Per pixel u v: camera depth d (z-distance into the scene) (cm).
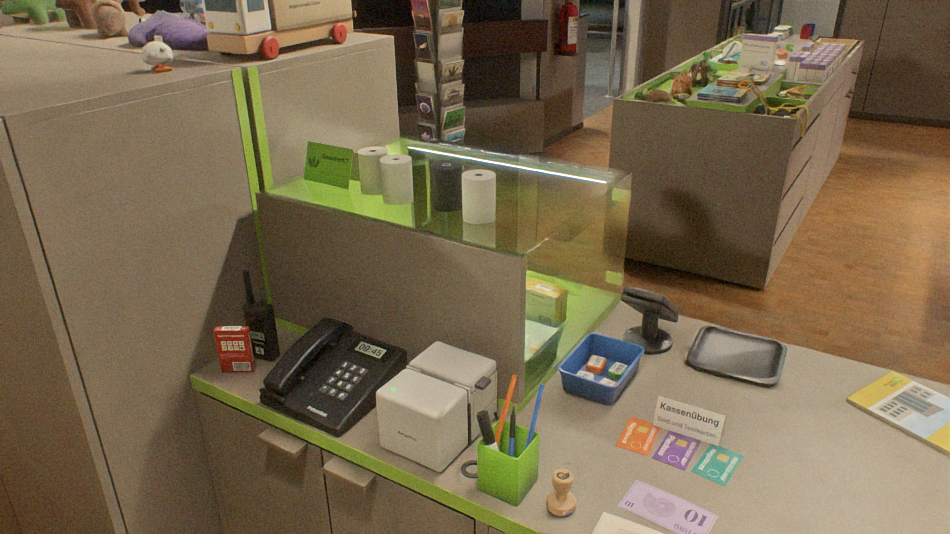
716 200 363.2
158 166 124.4
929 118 648.1
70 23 185.3
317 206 134.3
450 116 366.6
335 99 157.2
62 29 183.3
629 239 397.8
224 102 133.1
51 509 148.6
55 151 109.0
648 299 135.7
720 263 374.7
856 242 423.5
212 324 142.4
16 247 111.0
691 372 136.7
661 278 384.1
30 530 161.5
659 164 372.1
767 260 360.9
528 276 169.7
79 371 121.0
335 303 140.9
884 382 131.8
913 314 346.9
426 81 361.6
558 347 141.4
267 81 139.9
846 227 444.0
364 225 128.4
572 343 142.7
